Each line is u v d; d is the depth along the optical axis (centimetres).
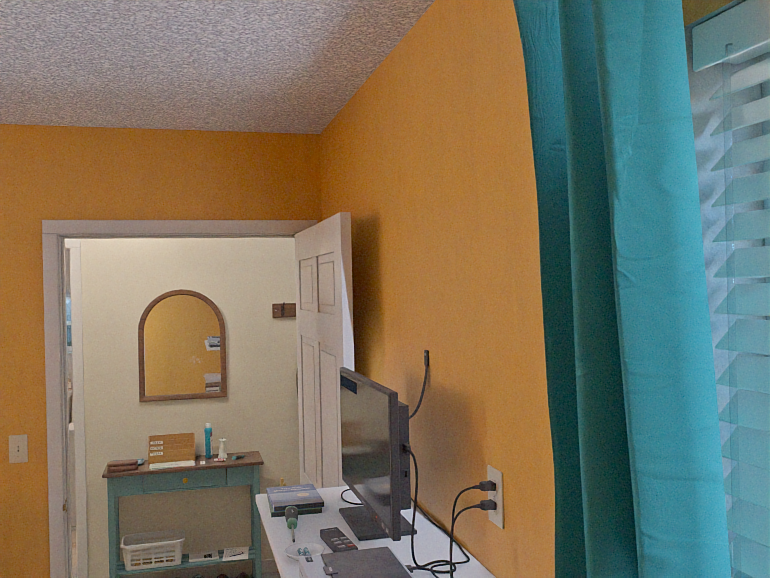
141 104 275.5
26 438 303.4
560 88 99.5
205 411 460.1
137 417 449.6
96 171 311.4
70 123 304.0
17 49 210.2
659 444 79.0
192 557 442.5
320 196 336.4
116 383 446.5
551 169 98.1
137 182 315.7
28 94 258.1
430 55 185.3
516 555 142.8
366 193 253.2
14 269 303.0
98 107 278.5
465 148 163.8
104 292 444.9
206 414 460.2
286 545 174.0
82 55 216.8
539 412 132.1
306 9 184.8
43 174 306.0
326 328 261.8
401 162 211.9
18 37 200.3
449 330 176.4
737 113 90.2
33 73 233.5
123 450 447.4
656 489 78.8
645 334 79.5
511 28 139.7
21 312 303.6
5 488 301.8
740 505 91.5
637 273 79.6
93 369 443.1
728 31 85.5
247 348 467.0
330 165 313.7
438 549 169.1
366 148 251.8
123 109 282.5
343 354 234.7
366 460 183.8
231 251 464.6
